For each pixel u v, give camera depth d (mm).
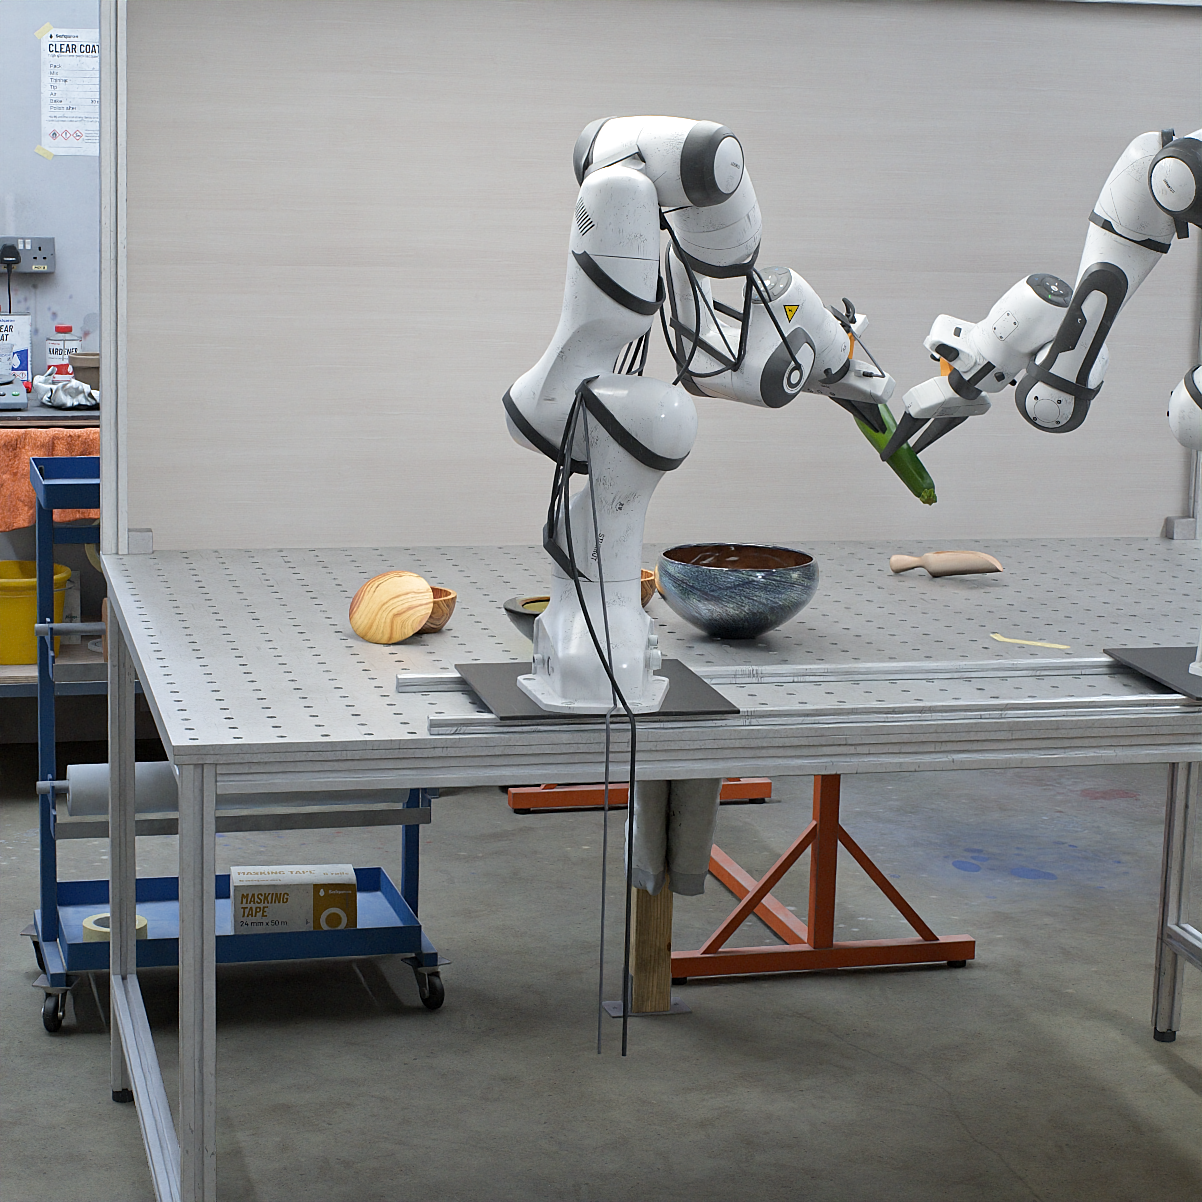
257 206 4495
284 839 6252
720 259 3631
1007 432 4858
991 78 4734
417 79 4516
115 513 4504
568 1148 4530
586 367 3464
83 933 5066
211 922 3361
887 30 4677
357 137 4511
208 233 4486
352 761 3363
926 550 4753
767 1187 4394
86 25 6759
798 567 3924
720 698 3496
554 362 3453
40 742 5056
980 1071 4926
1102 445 4903
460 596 4243
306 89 4479
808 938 5428
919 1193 4385
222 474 4563
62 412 6262
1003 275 4803
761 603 3897
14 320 6743
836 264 4732
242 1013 5120
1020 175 4777
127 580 4297
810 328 3790
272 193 4497
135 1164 4413
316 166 4505
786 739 3474
